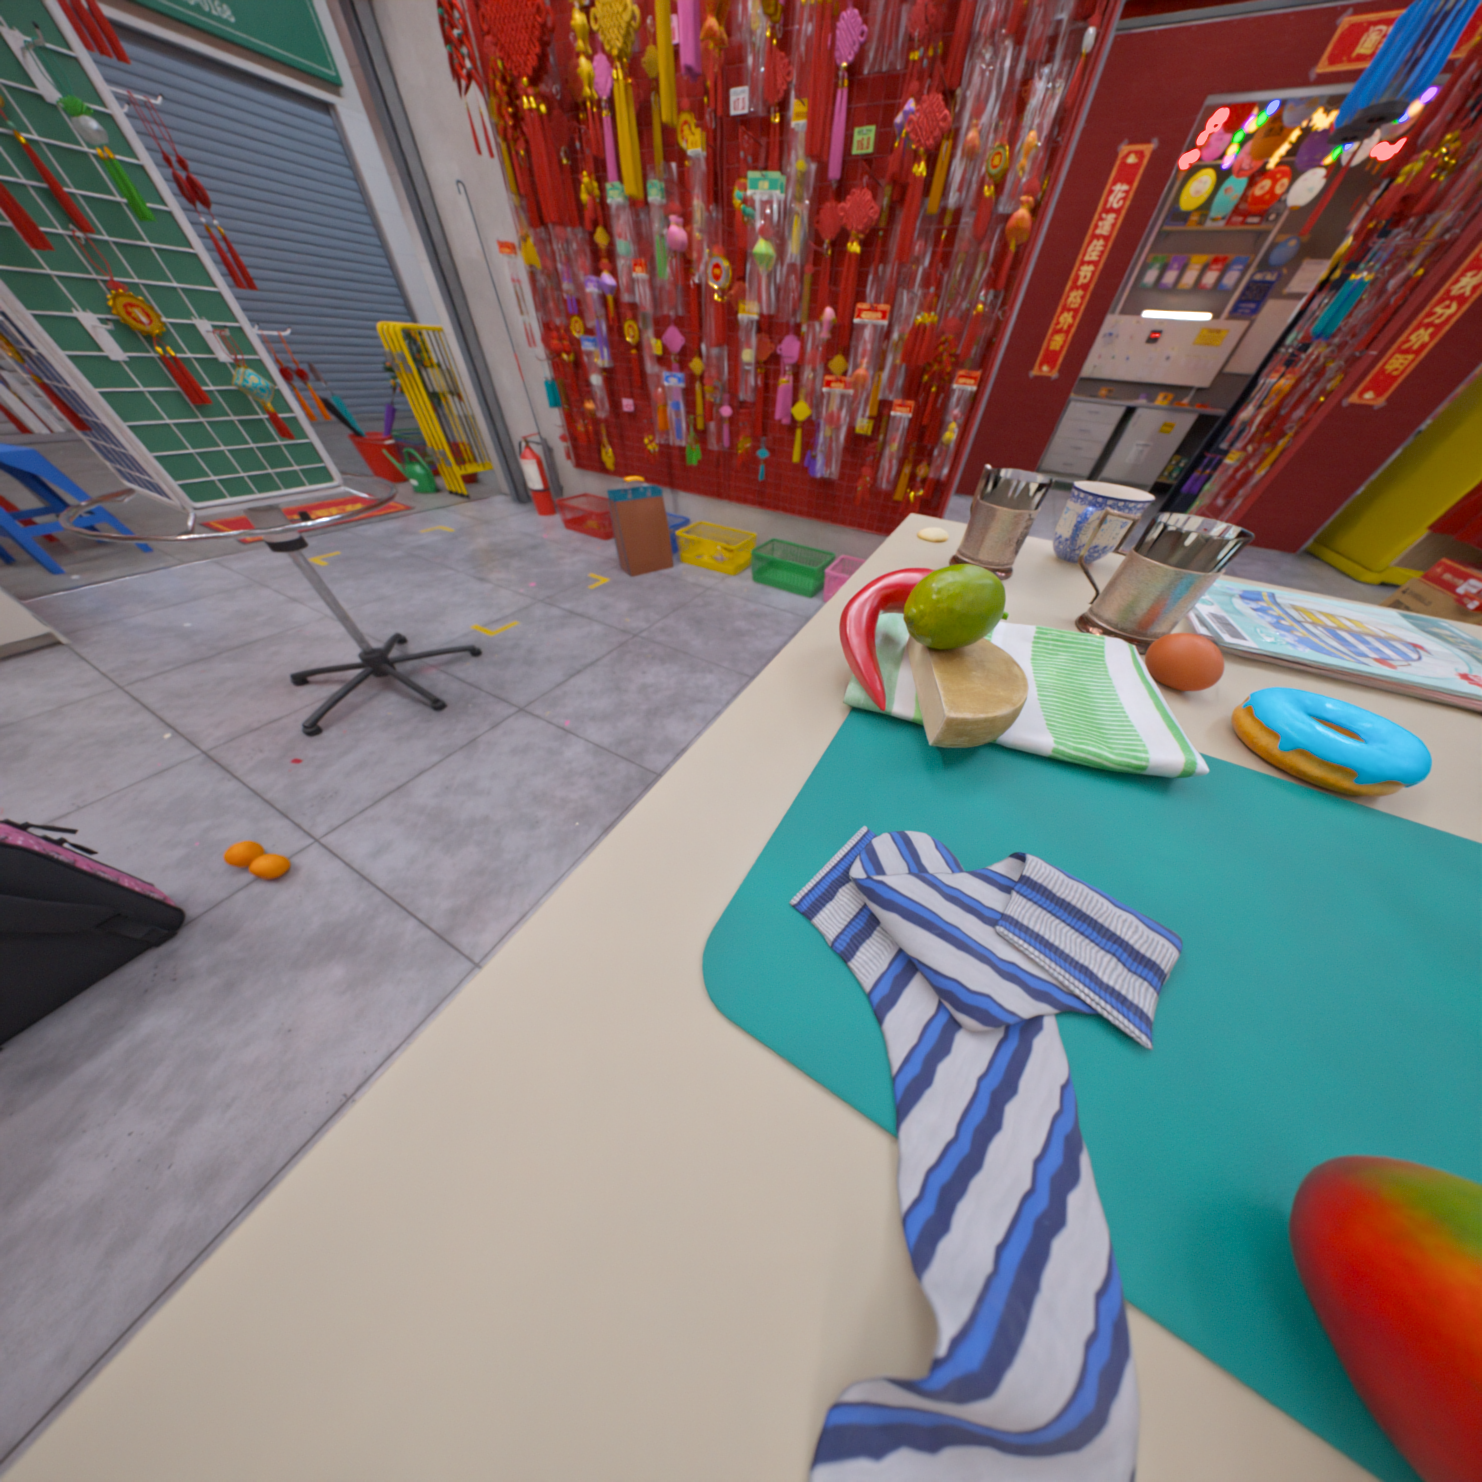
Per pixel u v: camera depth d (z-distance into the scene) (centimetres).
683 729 136.0
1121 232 274.4
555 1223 12.0
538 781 116.5
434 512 274.5
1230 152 299.4
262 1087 67.3
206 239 367.5
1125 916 18.4
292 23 357.0
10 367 316.2
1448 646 41.4
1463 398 268.2
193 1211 57.7
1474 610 174.7
